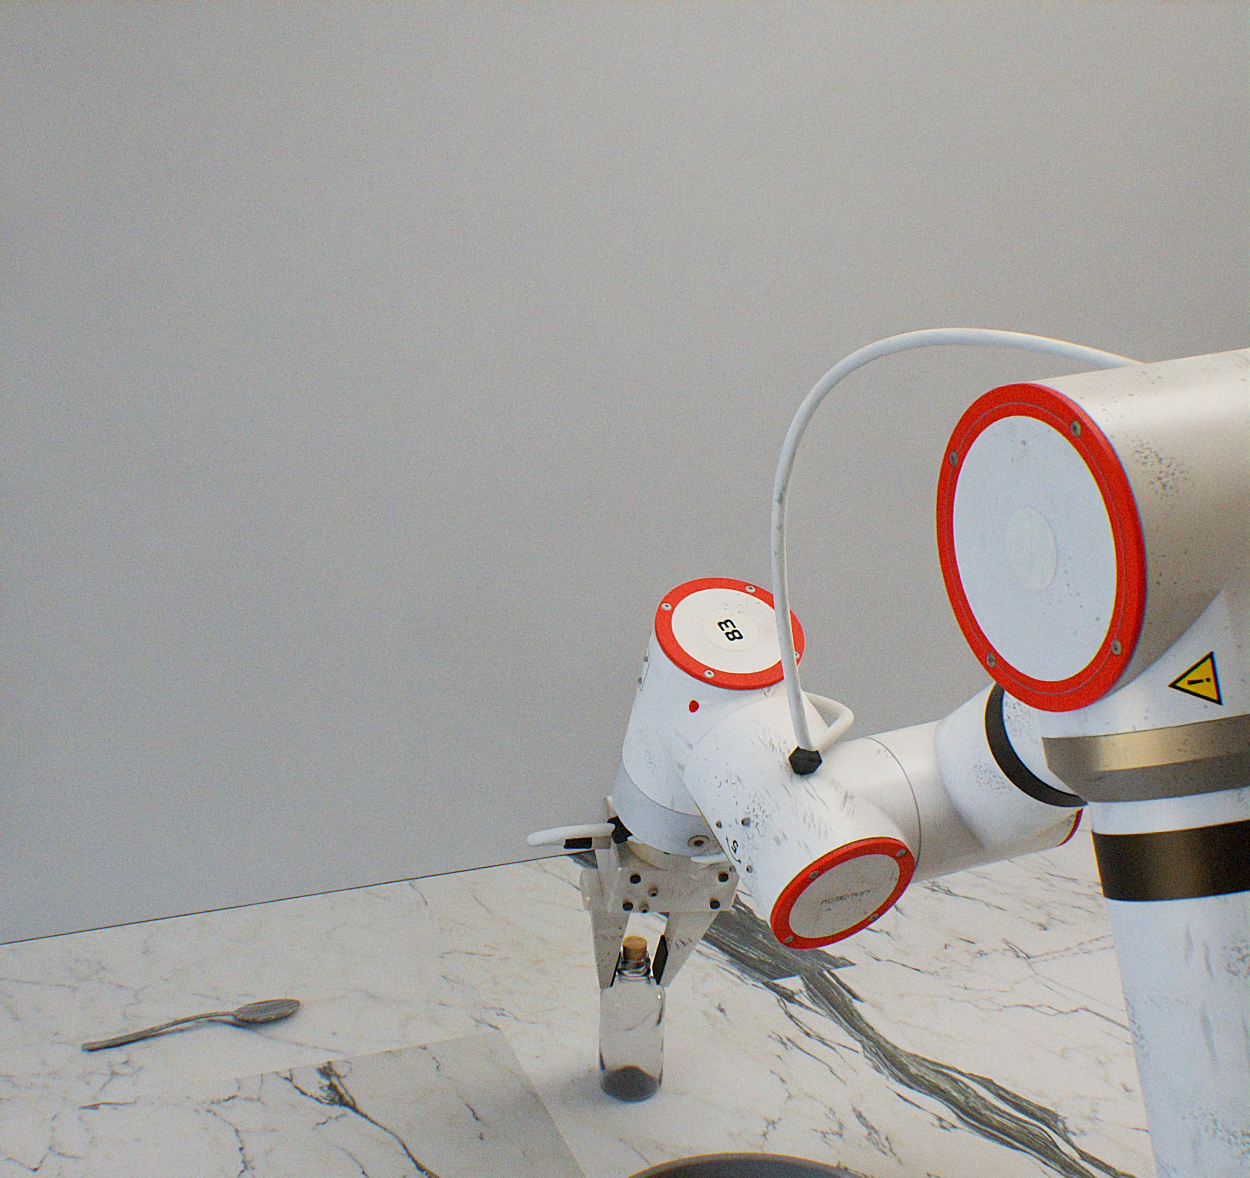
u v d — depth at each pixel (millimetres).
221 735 1615
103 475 1518
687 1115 1456
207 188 1473
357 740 1652
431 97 1500
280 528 1573
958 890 1713
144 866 1631
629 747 1306
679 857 1338
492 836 1719
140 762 1601
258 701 1615
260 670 1607
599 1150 1421
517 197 1545
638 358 1617
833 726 1219
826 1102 1471
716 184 1590
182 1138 1423
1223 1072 833
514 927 1652
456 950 1623
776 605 1167
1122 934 862
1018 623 861
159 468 1529
